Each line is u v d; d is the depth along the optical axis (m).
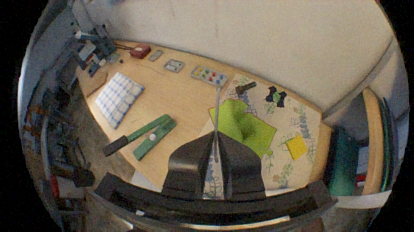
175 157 0.068
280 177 0.324
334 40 0.199
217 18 0.377
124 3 0.420
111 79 0.564
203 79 0.501
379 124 0.103
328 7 0.136
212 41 0.490
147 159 0.370
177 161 0.066
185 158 0.068
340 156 0.310
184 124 0.429
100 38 0.573
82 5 0.413
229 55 0.515
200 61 0.577
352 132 0.371
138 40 0.736
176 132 0.416
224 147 0.090
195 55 0.602
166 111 0.456
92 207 0.701
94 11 0.536
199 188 0.072
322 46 0.247
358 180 0.472
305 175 0.312
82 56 0.624
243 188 0.055
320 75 0.330
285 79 0.456
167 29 0.532
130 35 0.718
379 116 0.114
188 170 0.065
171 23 0.485
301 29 0.254
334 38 0.195
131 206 0.053
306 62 0.333
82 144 1.197
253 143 0.335
